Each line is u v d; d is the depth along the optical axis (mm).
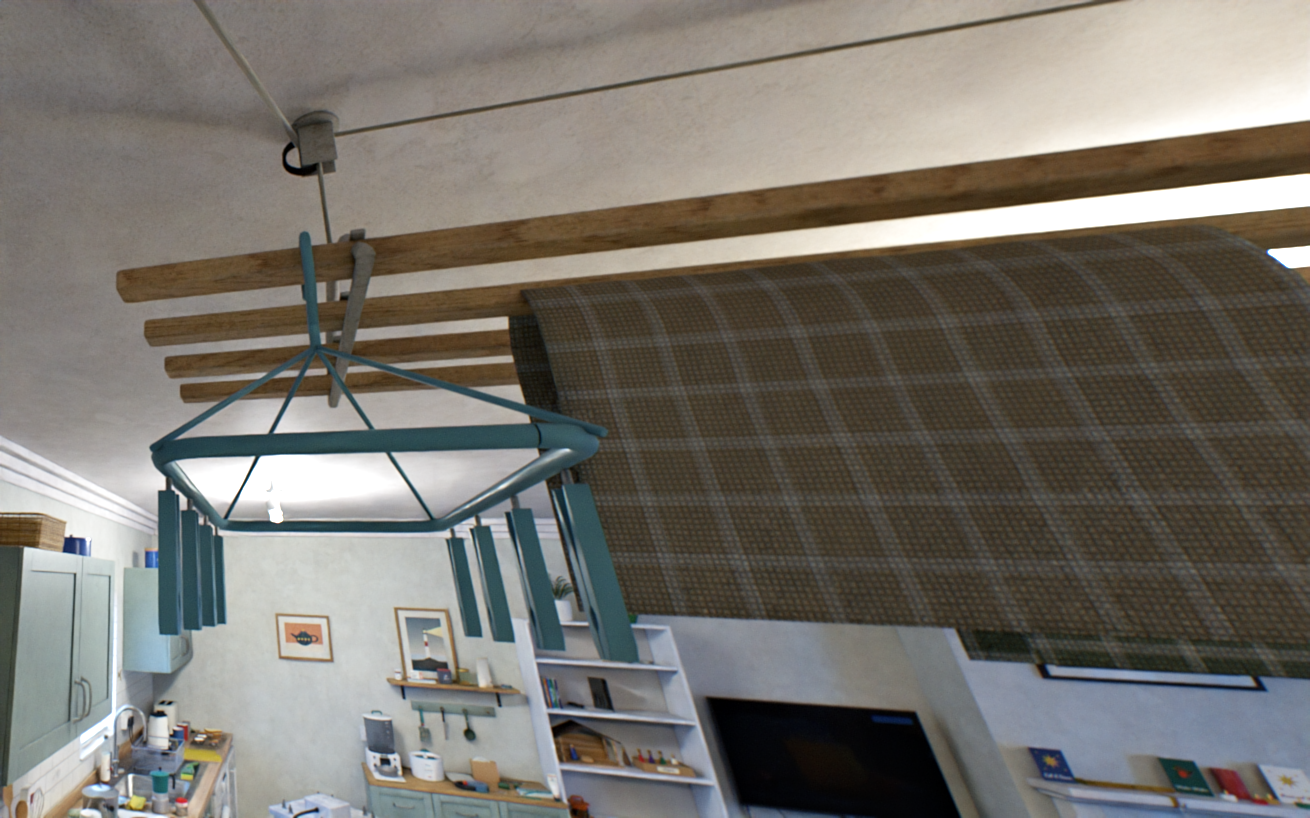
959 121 680
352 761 4166
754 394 423
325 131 699
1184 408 357
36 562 1982
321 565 4679
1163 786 2935
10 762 1690
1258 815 2751
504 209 862
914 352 404
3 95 688
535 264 1002
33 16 590
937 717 3423
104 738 3306
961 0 545
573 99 667
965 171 358
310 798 3132
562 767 3621
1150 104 649
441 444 252
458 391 312
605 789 3718
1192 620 326
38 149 773
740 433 417
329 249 464
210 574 441
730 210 389
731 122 692
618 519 419
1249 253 374
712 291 458
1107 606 337
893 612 362
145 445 2421
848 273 438
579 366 461
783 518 394
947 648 3338
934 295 412
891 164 749
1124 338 375
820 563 380
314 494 3539
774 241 916
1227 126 674
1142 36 573
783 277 450
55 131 741
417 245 444
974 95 645
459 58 621
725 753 3547
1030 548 355
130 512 4307
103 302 1191
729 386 429
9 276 1101
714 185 798
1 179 834
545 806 3472
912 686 3505
